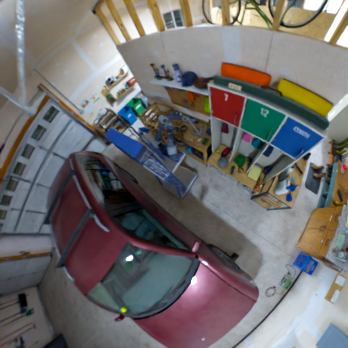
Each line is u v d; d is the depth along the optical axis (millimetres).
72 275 927
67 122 2485
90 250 980
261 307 1276
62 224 1195
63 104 2188
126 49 1441
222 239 2111
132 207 1507
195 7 2767
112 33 1237
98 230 1071
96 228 1082
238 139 1599
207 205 2449
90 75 2346
